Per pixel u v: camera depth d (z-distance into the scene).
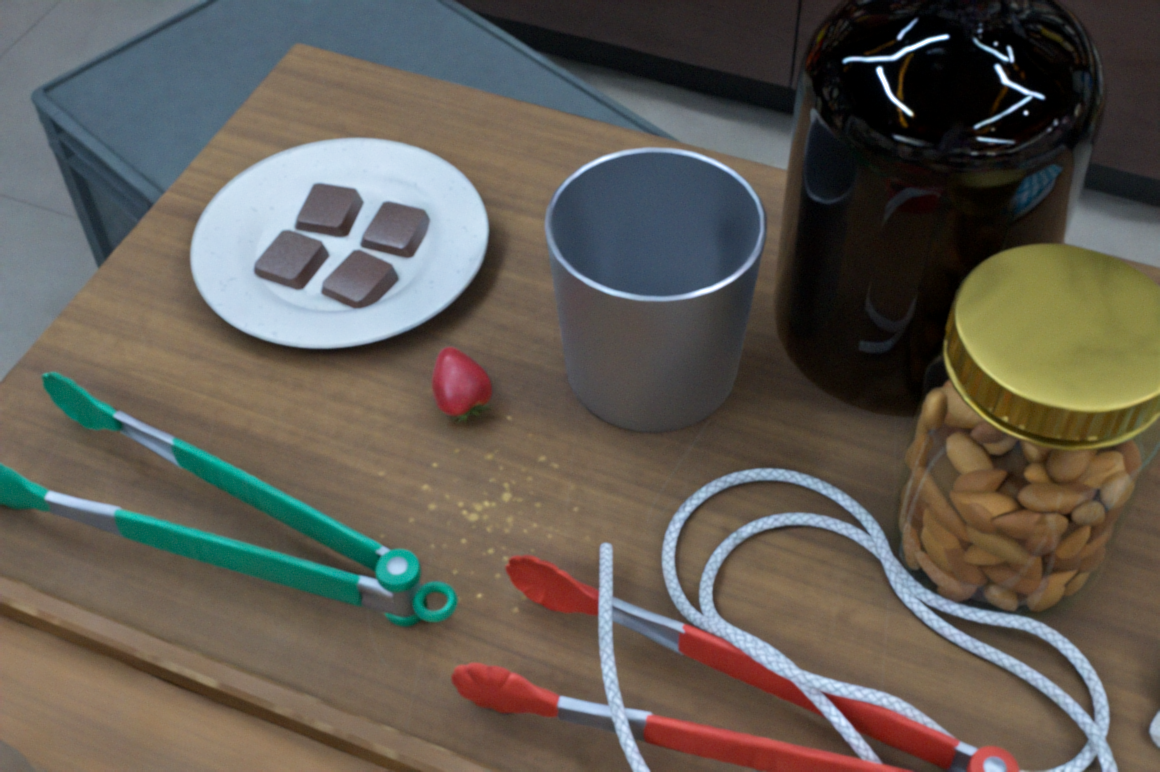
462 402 0.589
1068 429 0.456
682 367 0.565
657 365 0.562
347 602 0.543
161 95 1.486
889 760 0.509
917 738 0.492
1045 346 0.465
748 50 1.964
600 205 0.593
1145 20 1.706
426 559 0.564
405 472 0.590
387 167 0.687
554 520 0.574
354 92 0.740
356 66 0.753
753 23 1.929
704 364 0.569
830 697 0.500
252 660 0.538
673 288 0.631
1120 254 1.909
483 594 0.554
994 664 0.531
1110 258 0.489
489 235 0.674
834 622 0.543
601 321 0.550
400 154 0.692
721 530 0.570
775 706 0.522
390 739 0.496
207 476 0.575
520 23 2.168
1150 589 0.549
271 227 0.673
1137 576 0.553
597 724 0.505
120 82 1.500
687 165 0.582
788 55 1.944
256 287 0.643
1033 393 0.453
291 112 0.731
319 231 0.668
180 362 0.629
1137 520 0.569
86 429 0.607
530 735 0.517
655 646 0.539
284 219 0.676
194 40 1.541
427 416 0.608
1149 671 0.528
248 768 0.505
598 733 0.517
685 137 2.068
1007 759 0.476
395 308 0.631
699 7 1.944
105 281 0.661
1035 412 0.454
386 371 0.624
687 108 2.107
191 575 0.562
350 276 0.643
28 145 2.086
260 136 0.720
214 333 0.639
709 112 2.100
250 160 0.709
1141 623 0.540
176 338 0.638
